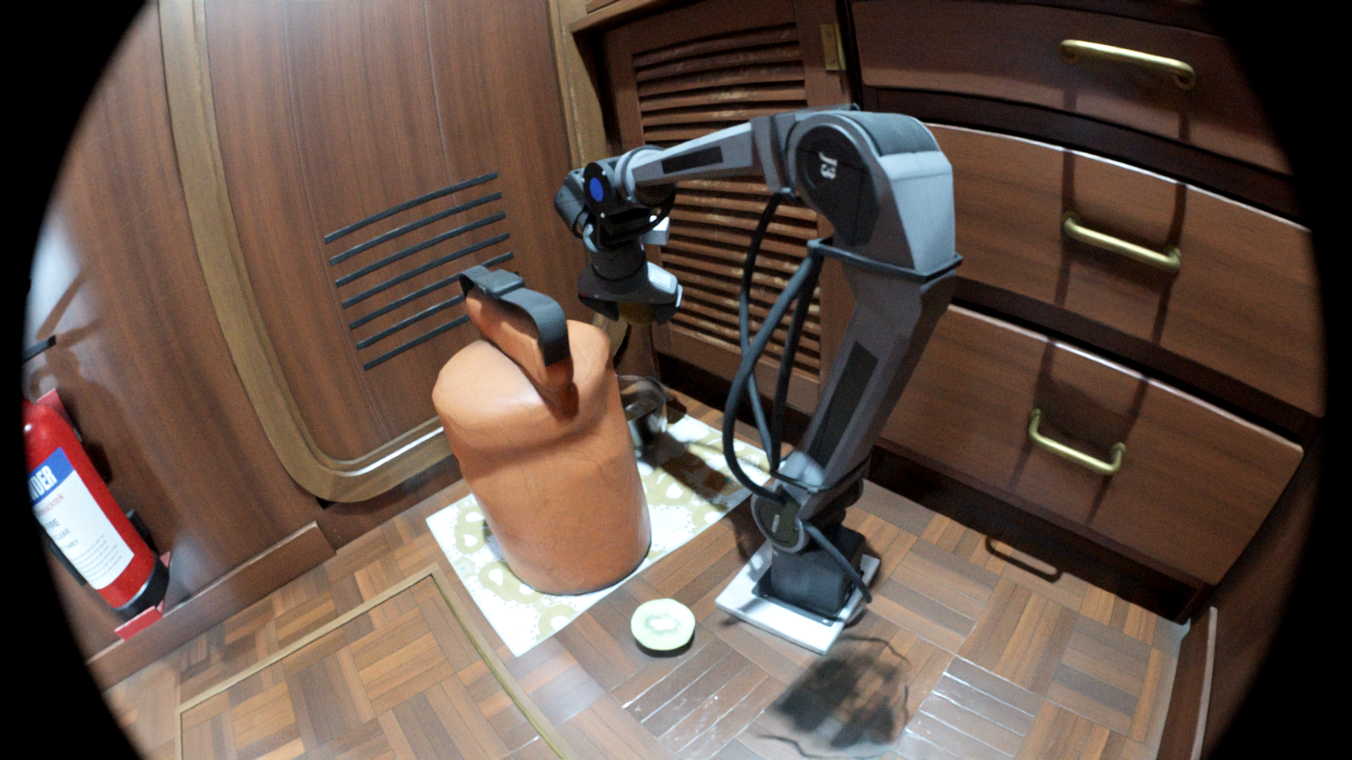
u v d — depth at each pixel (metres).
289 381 0.506
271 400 0.478
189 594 0.409
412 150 0.531
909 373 0.308
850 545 0.423
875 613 0.455
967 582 0.455
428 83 0.506
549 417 0.414
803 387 0.625
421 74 0.494
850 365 0.303
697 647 0.458
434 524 0.644
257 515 0.495
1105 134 0.241
